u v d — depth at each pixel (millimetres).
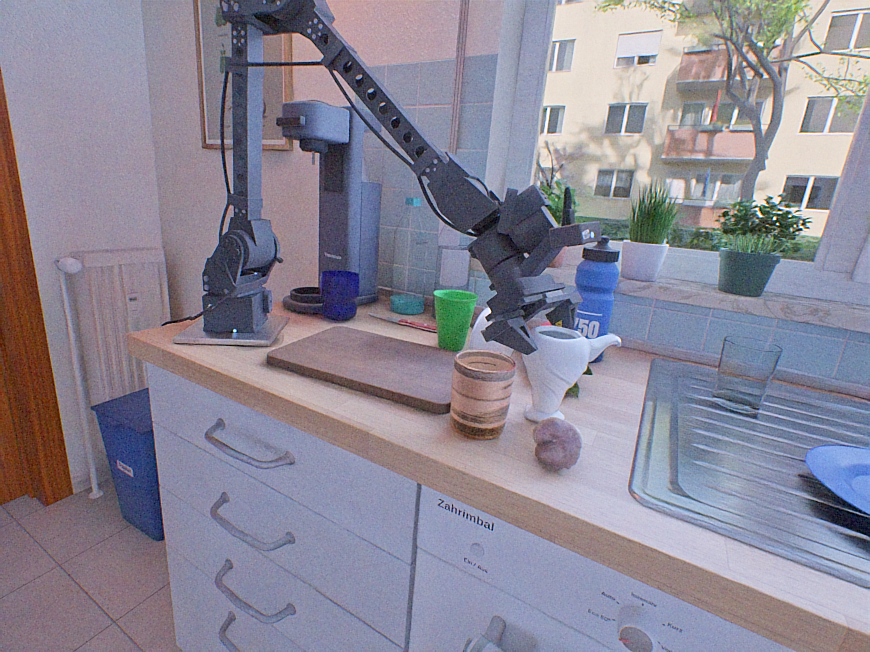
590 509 403
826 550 370
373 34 1070
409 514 530
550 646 463
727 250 803
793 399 701
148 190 1640
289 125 865
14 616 1157
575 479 446
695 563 349
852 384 725
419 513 518
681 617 382
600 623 423
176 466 810
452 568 512
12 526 1445
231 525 675
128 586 1266
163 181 1637
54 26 1318
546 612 453
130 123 1545
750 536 378
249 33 651
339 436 530
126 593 1244
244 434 677
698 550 363
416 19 1007
